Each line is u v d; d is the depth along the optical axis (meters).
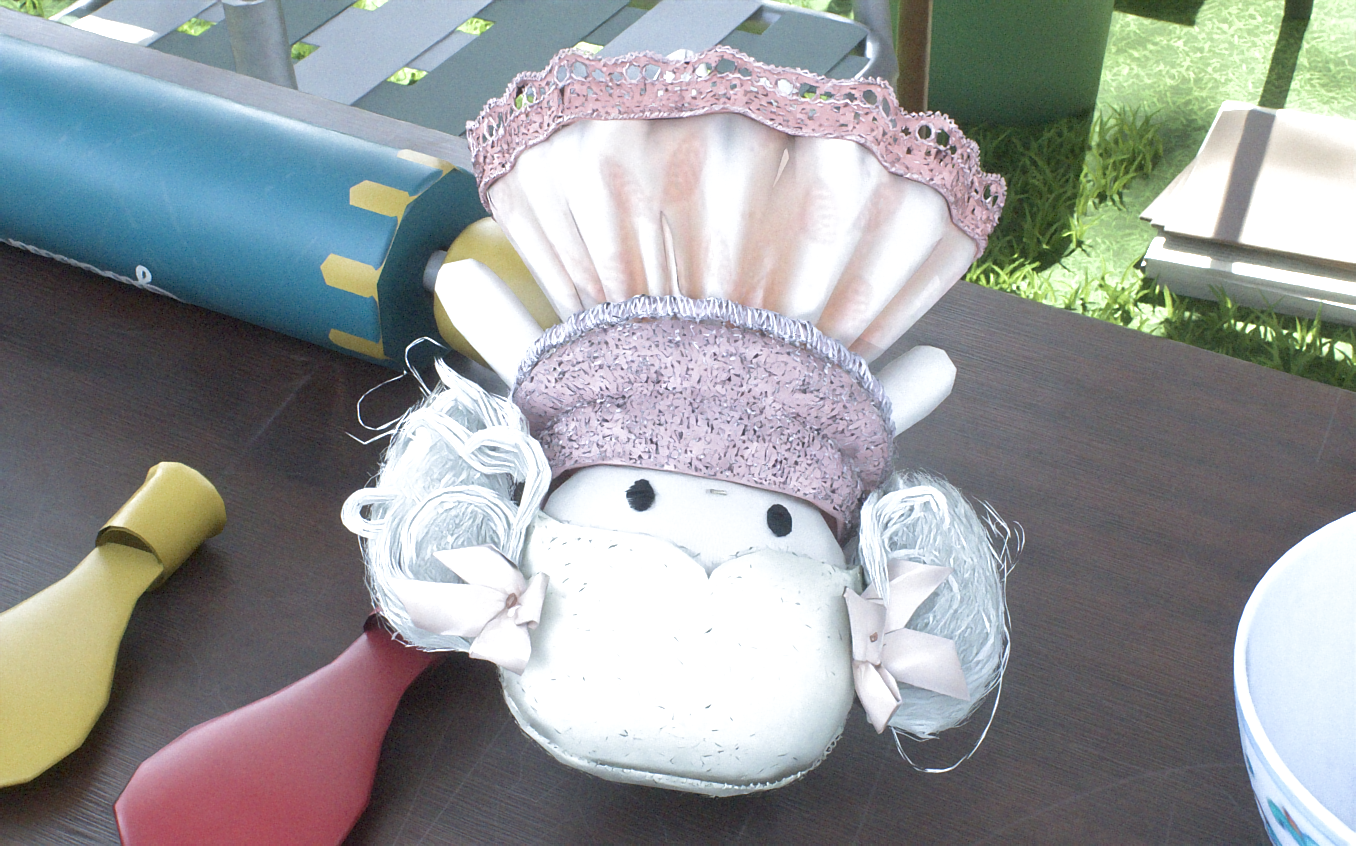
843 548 0.588
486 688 0.549
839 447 0.525
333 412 0.631
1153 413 0.633
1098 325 0.664
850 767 0.529
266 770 0.514
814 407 0.523
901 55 1.830
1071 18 2.327
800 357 0.526
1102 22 2.357
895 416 0.562
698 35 1.567
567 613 0.493
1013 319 0.666
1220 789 0.525
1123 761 0.531
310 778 0.513
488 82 1.516
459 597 0.490
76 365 0.647
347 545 0.588
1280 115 2.338
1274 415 0.632
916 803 0.521
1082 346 0.656
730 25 1.578
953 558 0.524
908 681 0.504
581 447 0.516
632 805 0.520
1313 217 2.167
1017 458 0.617
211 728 0.526
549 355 0.526
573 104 0.543
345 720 0.527
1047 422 0.629
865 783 0.526
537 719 0.500
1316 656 0.491
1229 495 0.606
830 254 0.536
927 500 0.531
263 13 1.087
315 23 1.577
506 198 0.547
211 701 0.545
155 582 0.572
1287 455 0.619
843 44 1.559
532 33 1.568
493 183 0.550
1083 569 0.583
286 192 0.628
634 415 0.514
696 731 0.493
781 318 0.527
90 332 0.659
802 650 0.497
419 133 0.744
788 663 0.495
